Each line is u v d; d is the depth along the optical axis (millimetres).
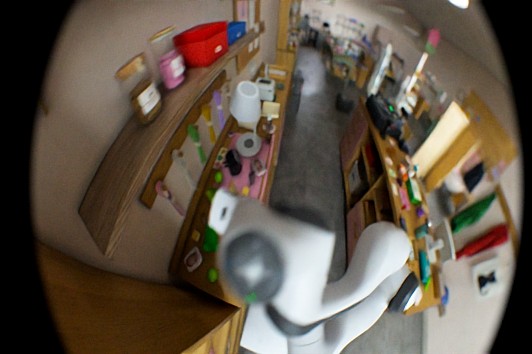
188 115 515
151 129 223
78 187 108
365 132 1445
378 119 1247
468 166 1755
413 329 993
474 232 549
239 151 897
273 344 492
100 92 133
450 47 1779
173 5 251
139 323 141
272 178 1806
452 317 556
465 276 555
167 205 482
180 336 199
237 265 118
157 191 377
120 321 103
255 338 498
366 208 1304
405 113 1017
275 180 1927
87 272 101
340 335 248
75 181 99
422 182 2331
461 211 768
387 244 218
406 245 231
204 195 753
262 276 119
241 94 617
